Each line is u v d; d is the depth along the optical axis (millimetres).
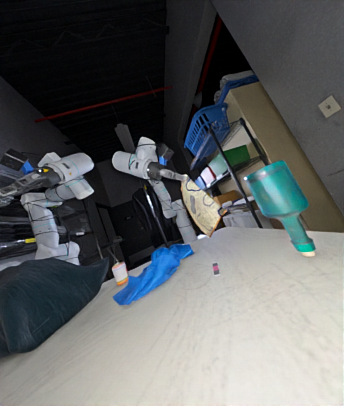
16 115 1891
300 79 894
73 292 396
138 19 1879
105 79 2431
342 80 739
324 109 839
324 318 130
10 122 1738
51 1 1516
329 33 720
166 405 116
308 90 878
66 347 252
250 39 1077
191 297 245
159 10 1893
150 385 135
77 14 1673
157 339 186
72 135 3277
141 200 1887
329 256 205
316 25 750
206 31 1541
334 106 796
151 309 259
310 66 830
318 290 160
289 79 946
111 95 2732
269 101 1135
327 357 105
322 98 834
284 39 892
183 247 570
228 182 1644
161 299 279
